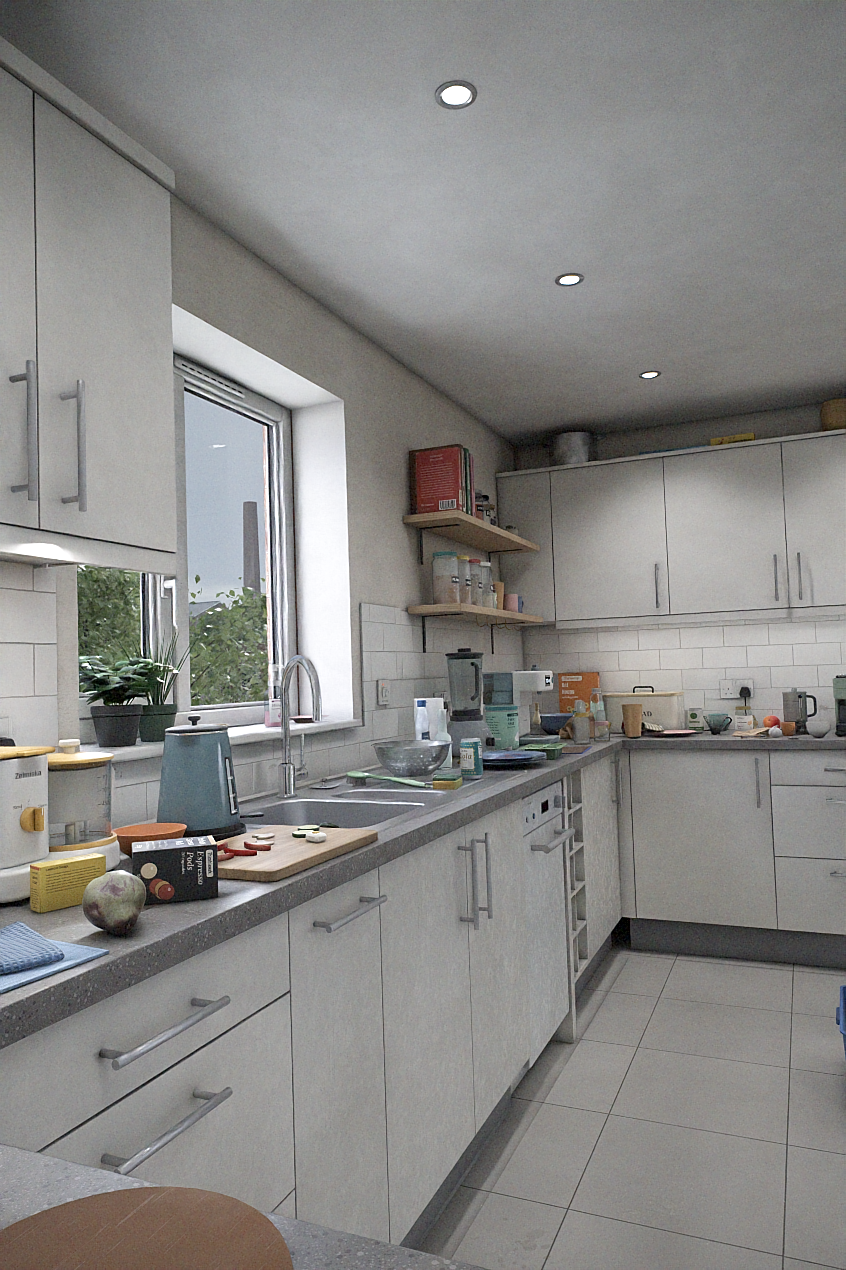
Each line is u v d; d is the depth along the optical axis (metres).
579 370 3.448
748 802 3.533
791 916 3.458
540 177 2.088
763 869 3.504
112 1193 0.510
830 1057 2.672
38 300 1.303
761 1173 2.077
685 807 3.631
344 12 1.549
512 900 2.327
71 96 1.368
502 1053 2.198
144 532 1.491
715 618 3.856
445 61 1.681
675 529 3.931
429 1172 1.764
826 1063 2.633
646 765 3.700
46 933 1.085
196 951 1.106
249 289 2.389
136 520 1.474
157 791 1.943
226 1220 0.481
